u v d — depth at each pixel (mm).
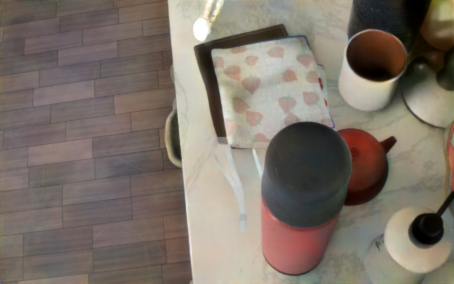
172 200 1631
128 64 1841
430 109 719
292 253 558
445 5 701
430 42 775
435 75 726
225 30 812
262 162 721
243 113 731
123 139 1726
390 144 668
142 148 1708
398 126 729
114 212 1627
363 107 724
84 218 1626
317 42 793
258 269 664
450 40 749
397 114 736
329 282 651
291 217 461
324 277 654
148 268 1551
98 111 1774
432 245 511
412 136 721
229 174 717
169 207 1622
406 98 738
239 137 713
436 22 737
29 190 1676
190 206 703
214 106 742
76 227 1616
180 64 793
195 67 789
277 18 815
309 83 747
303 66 758
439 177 695
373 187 646
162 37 1877
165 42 1867
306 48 777
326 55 782
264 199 483
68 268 1566
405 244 530
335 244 669
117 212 1627
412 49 774
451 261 649
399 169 704
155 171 1673
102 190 1659
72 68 1851
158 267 1550
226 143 734
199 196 708
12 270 1573
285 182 427
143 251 1572
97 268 1560
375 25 702
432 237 510
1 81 1851
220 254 675
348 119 738
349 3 818
